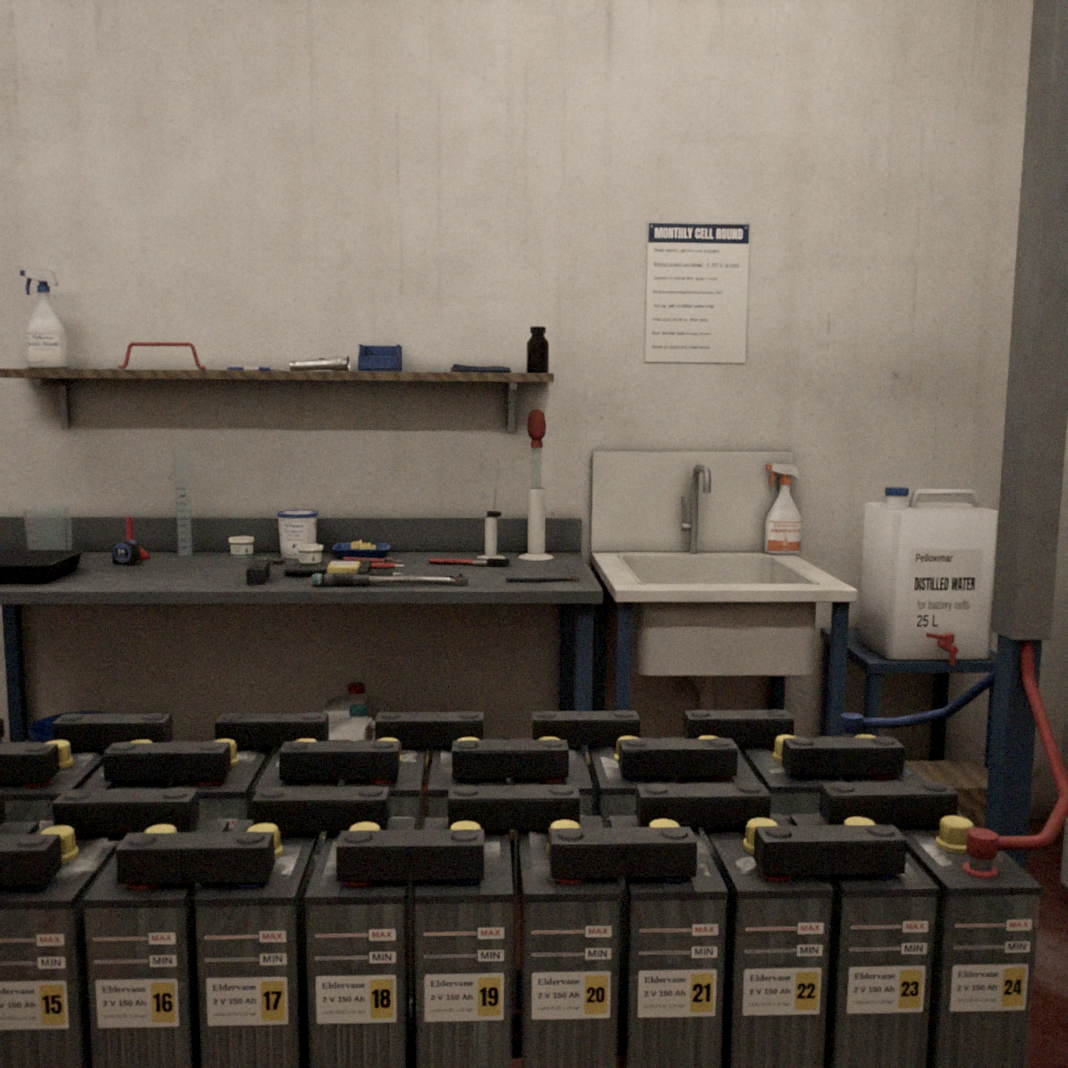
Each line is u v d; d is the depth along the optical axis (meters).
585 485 3.295
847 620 2.765
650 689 3.393
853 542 3.358
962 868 1.225
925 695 3.437
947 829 1.268
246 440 3.230
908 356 3.286
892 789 1.331
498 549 3.285
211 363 3.194
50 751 1.447
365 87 3.107
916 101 3.183
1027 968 1.193
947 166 3.213
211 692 3.330
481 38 3.103
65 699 3.312
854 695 3.427
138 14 3.052
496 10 3.095
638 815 1.320
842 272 3.242
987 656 2.973
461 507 3.287
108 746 1.567
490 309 3.210
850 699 3.428
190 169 3.116
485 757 1.461
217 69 3.082
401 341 3.211
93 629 3.287
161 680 3.318
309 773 1.453
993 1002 1.197
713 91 3.153
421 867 1.162
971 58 3.174
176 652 3.308
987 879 1.197
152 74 3.076
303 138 3.119
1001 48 3.174
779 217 3.211
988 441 3.334
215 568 2.962
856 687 3.423
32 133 3.083
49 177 3.102
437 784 1.464
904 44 3.160
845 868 1.185
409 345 3.213
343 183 3.141
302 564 3.006
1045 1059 2.263
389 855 1.160
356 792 1.307
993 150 3.213
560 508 3.301
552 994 1.172
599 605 3.282
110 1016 1.152
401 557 3.171
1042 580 1.365
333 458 3.249
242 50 3.078
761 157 3.185
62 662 3.296
